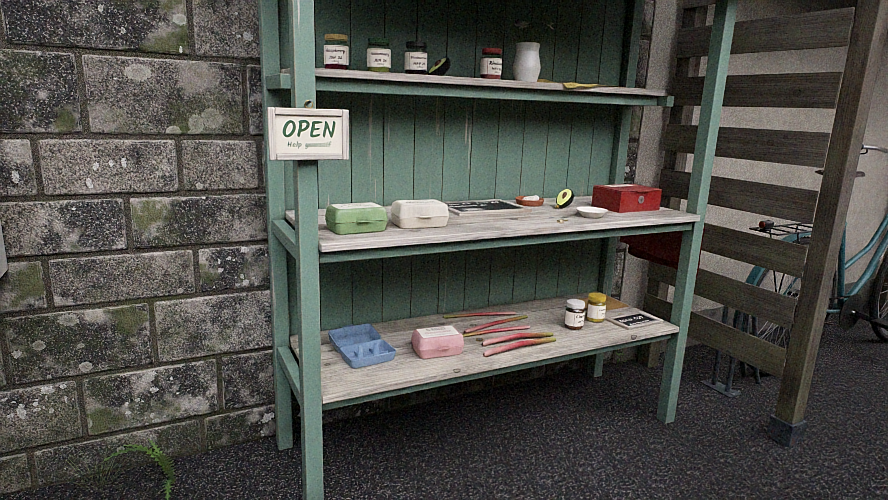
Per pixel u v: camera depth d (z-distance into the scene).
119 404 1.807
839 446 2.157
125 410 1.819
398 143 1.968
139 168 1.675
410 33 1.895
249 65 1.748
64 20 1.515
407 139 1.980
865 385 2.664
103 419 1.796
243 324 1.926
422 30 1.911
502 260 2.287
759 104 2.131
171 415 1.889
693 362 2.842
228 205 1.813
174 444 1.920
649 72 2.469
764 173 2.984
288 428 1.997
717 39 1.924
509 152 2.180
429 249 1.602
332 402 1.601
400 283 2.102
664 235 2.307
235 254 1.862
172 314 1.815
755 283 2.474
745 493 1.868
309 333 1.488
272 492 1.788
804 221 2.015
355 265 2.004
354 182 1.930
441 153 2.051
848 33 1.840
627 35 2.284
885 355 3.015
